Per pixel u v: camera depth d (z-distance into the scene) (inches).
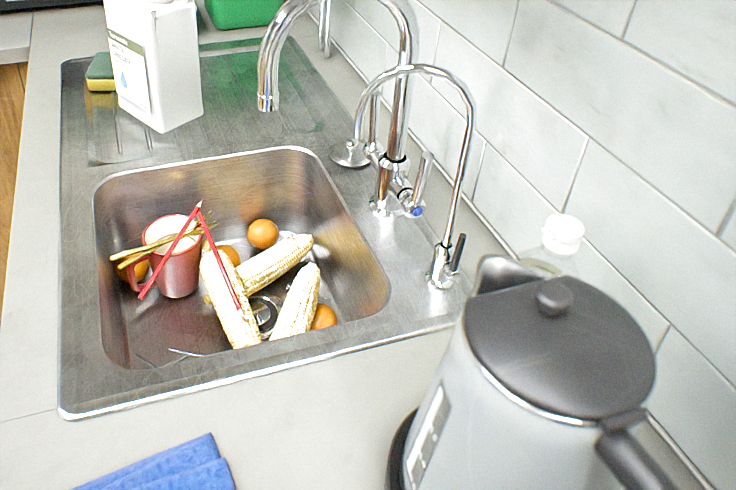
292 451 21.98
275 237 38.46
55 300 27.63
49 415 23.05
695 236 20.18
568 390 14.28
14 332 26.17
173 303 35.65
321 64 47.01
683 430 21.84
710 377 20.43
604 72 22.91
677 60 19.84
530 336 15.42
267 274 35.71
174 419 22.96
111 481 20.92
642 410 14.00
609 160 23.32
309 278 32.62
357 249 31.92
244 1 50.88
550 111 26.14
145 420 22.92
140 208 36.84
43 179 34.92
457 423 16.34
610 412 13.98
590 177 24.42
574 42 24.17
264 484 21.02
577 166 25.10
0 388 23.97
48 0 54.42
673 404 22.09
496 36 29.03
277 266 36.14
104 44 49.62
